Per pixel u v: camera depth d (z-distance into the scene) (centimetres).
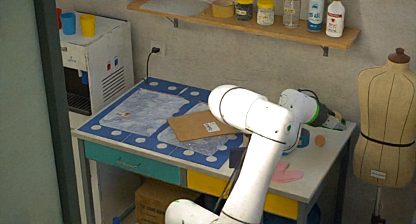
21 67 104.9
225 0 292.6
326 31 269.6
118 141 280.3
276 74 303.8
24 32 103.8
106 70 312.3
